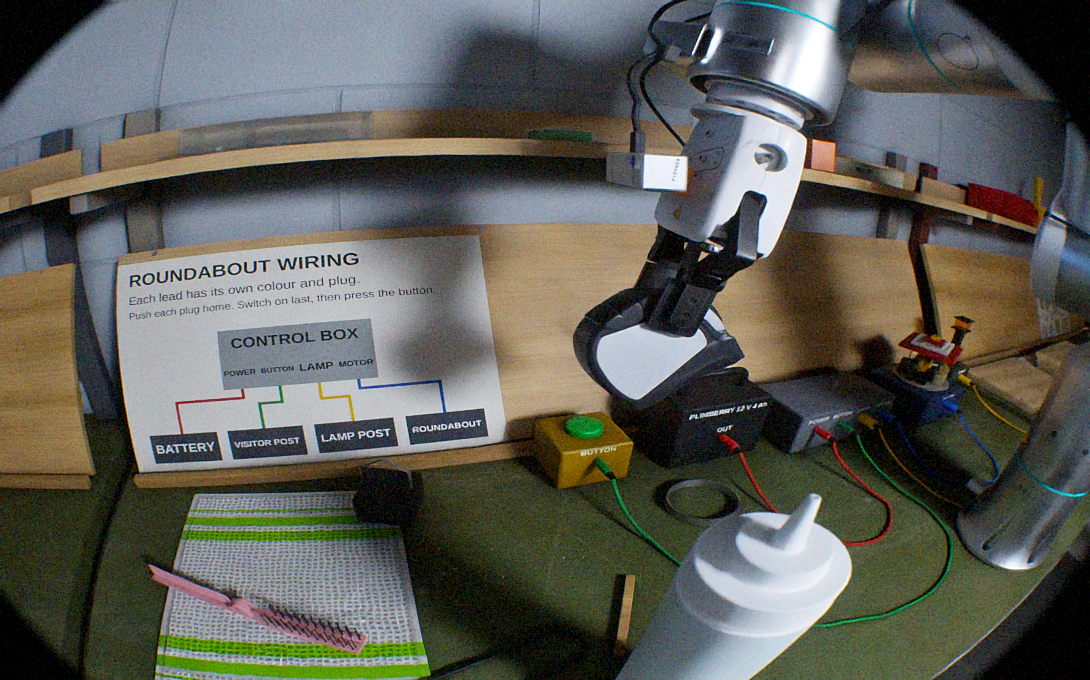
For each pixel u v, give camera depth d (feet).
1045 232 1.007
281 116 1.615
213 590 1.142
